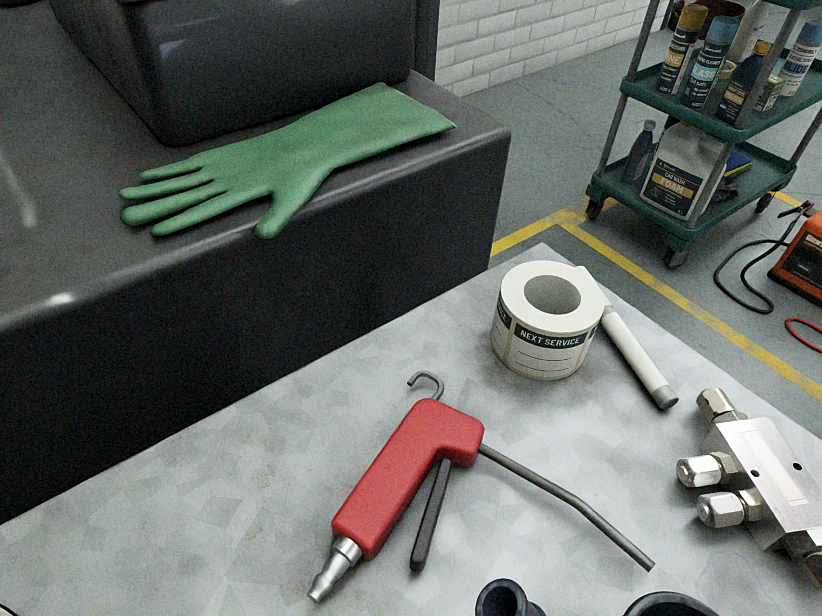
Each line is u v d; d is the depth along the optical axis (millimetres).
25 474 473
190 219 457
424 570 329
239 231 465
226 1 493
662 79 1678
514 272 430
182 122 532
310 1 538
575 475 374
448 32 2450
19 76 641
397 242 591
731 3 3467
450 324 465
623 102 1742
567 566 333
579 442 392
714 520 337
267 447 381
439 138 577
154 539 337
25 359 411
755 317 1749
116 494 355
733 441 363
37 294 405
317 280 550
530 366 419
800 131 2589
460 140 575
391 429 394
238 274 485
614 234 2018
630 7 3118
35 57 677
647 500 364
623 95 1728
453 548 338
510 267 517
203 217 462
